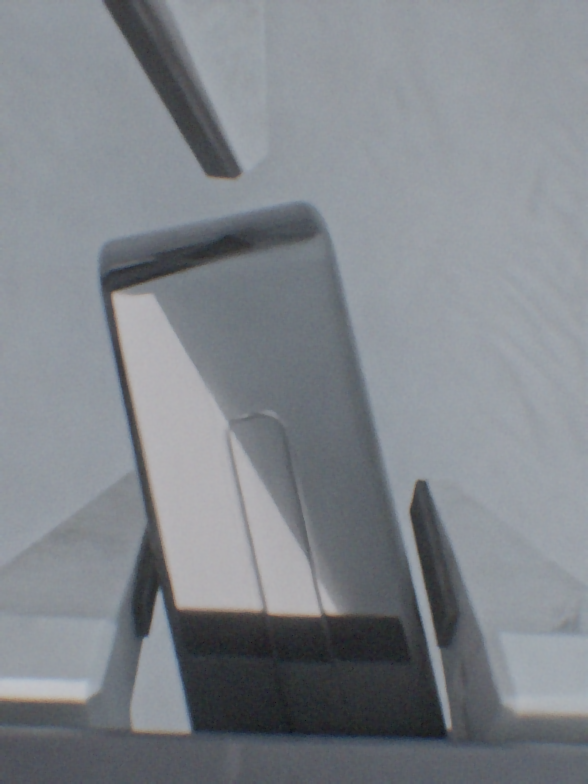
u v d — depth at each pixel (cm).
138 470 10.2
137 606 10.1
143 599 10.1
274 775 6.7
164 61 8.8
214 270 10.4
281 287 10.4
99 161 36.3
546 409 38.0
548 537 36.3
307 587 9.9
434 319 37.9
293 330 10.4
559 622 9.4
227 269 10.4
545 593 9.9
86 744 6.9
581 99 43.5
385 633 10.0
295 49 40.3
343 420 10.3
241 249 10.5
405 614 10.1
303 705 9.8
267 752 6.9
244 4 8.7
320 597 10.0
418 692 10.0
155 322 10.3
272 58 39.8
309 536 10.2
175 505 10.1
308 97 39.7
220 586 10.0
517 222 40.4
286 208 11.0
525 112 42.4
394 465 35.6
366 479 10.2
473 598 9.7
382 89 40.8
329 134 39.4
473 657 9.5
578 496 37.2
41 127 36.1
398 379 36.7
